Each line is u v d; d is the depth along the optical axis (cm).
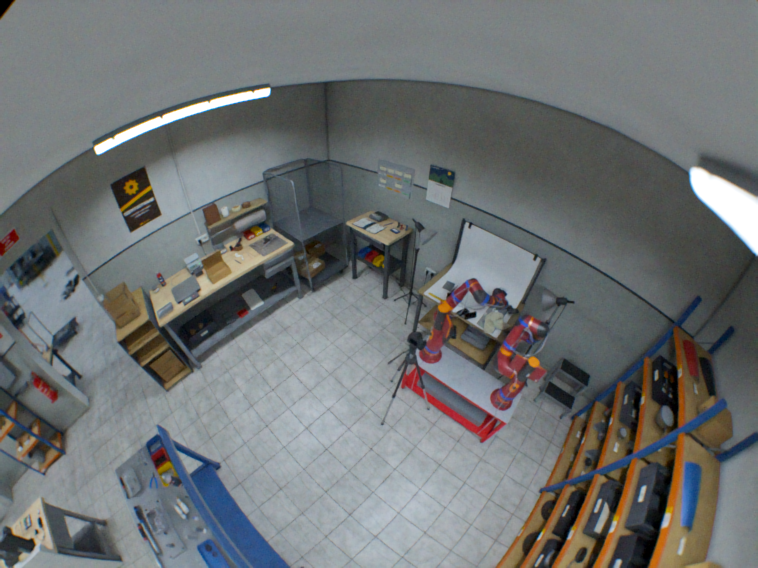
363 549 161.4
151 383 247.4
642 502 71.0
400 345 316.1
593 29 8.4
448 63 52.2
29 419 104.1
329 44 32.1
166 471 117.6
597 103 43.7
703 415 59.5
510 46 22.1
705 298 117.2
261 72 61.5
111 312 168.2
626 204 146.8
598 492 116.7
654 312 163.7
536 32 14.0
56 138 18.1
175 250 248.9
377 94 242.5
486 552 155.6
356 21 19.2
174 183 209.9
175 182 210.3
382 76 155.9
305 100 270.8
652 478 76.2
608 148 134.8
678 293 138.6
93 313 314.1
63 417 158.4
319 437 233.9
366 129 282.7
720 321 101.1
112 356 262.1
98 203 147.7
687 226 112.1
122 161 149.8
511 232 239.7
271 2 10.7
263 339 311.8
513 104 166.8
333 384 276.1
